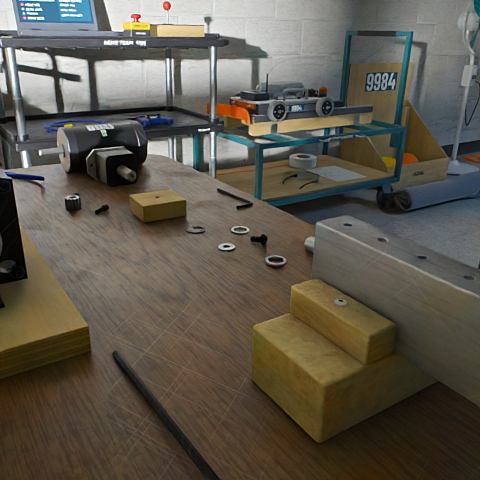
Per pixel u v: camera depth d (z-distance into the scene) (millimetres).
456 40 3659
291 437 252
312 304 271
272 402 275
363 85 3271
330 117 2603
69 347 307
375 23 3189
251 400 277
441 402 278
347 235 269
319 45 3012
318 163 3016
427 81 3642
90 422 259
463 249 2324
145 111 2476
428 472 233
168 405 272
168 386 286
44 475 228
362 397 254
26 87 2227
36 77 2235
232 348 321
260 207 579
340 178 2710
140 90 2512
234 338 332
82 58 2314
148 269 425
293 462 237
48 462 235
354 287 271
